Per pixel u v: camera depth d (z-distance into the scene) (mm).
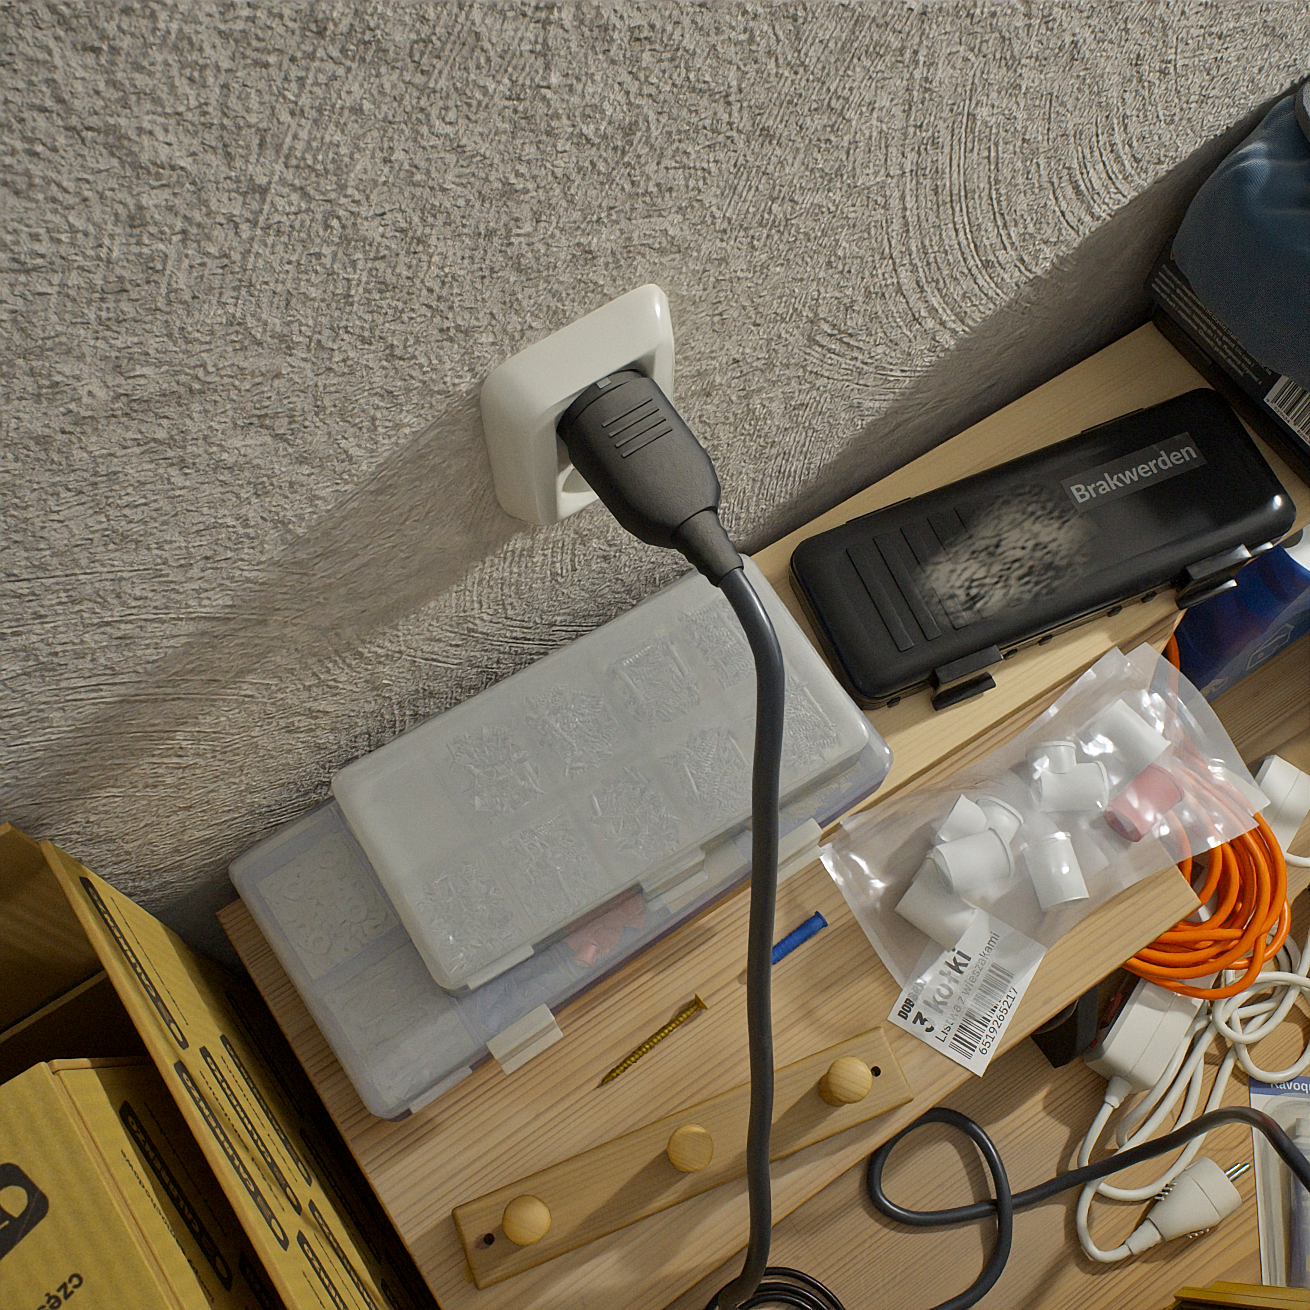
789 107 456
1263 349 685
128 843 610
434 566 569
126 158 319
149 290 355
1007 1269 953
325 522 493
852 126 487
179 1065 501
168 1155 520
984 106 530
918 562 710
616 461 481
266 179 348
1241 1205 950
